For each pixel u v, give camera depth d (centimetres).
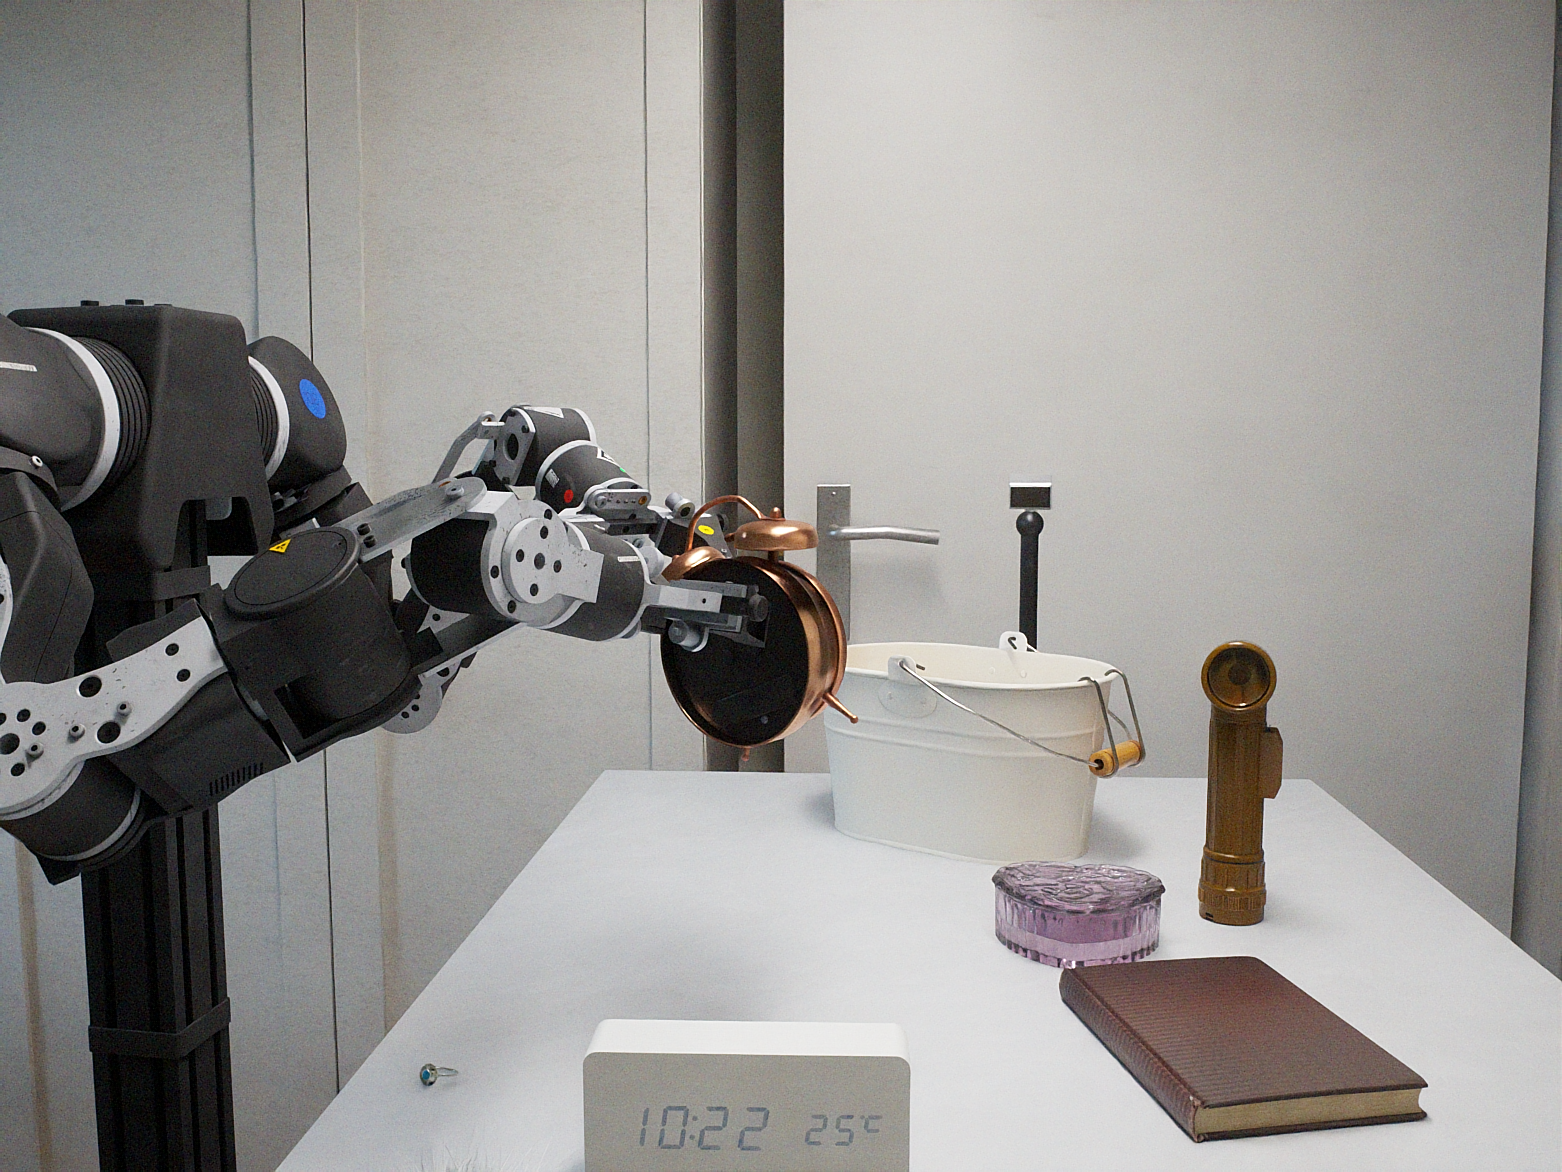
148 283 167.8
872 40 167.0
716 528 100.1
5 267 168.3
